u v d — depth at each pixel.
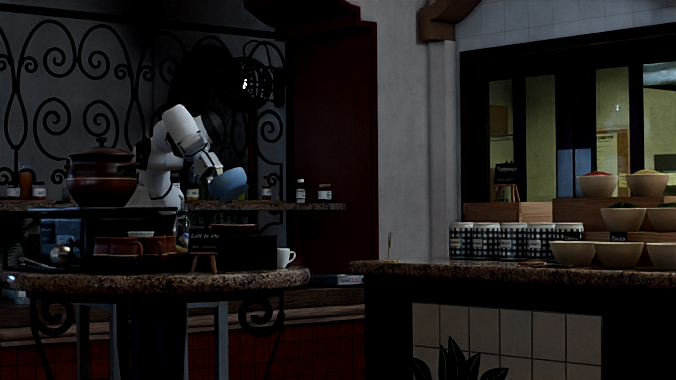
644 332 2.804
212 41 9.430
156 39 10.070
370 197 7.668
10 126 9.262
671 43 6.685
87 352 4.497
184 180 10.066
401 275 3.401
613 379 2.871
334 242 7.938
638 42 6.858
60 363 6.037
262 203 7.267
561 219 3.518
